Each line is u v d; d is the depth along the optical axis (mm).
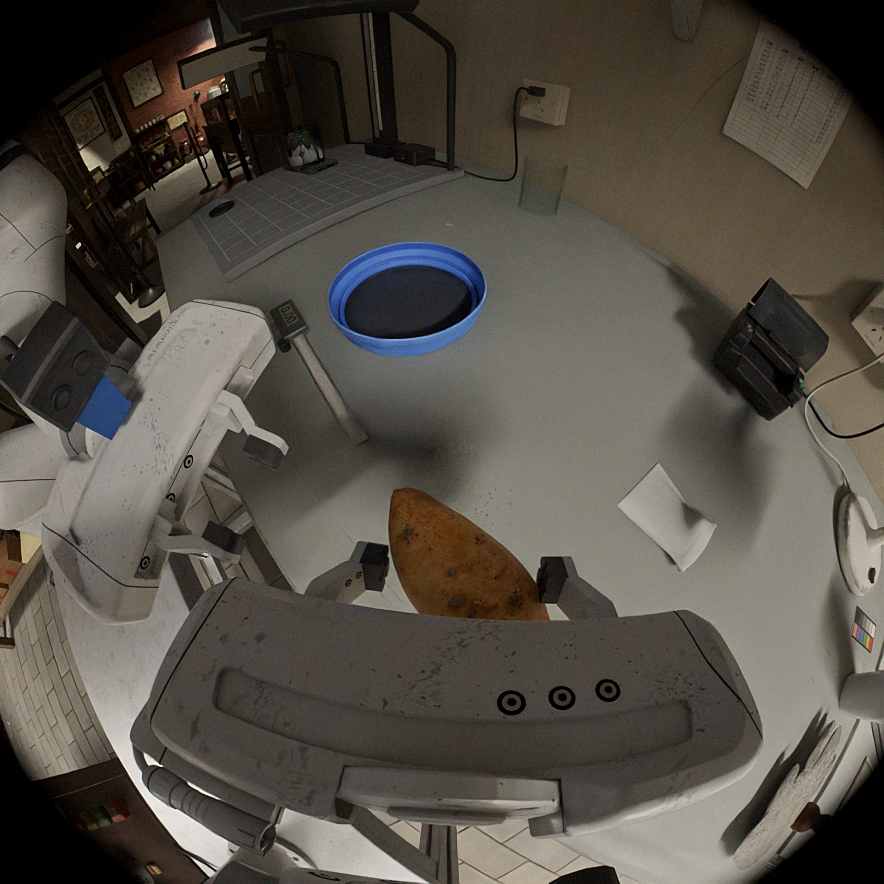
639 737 58
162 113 2598
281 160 780
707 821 113
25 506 103
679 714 61
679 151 301
